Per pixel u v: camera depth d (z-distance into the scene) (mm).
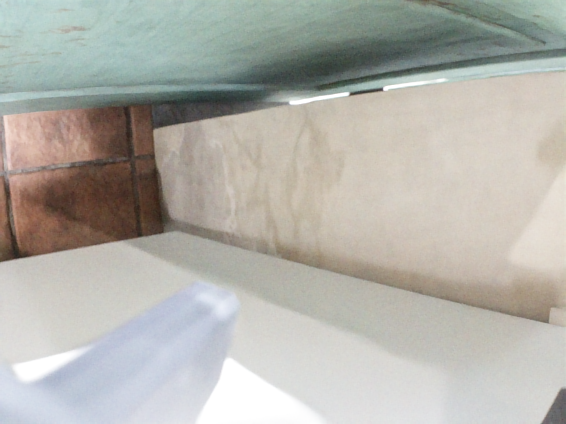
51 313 440
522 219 354
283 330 377
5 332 387
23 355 338
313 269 552
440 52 549
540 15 332
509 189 360
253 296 468
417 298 425
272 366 314
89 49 397
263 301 451
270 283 508
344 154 509
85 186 862
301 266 569
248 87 826
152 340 56
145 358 51
